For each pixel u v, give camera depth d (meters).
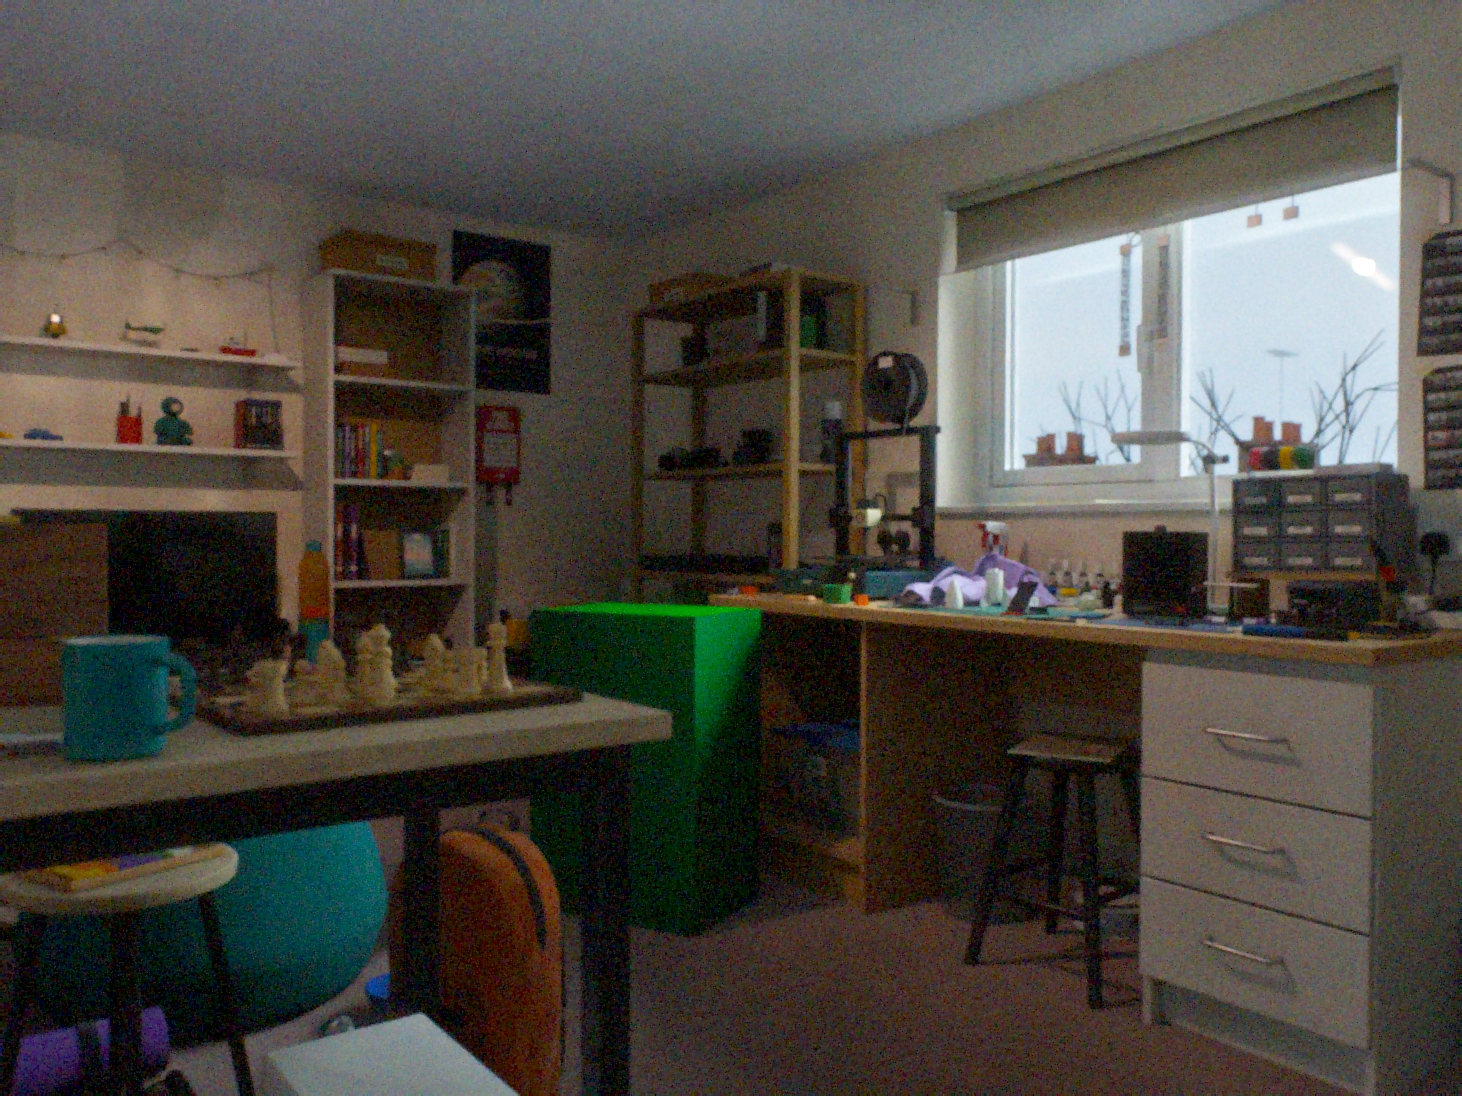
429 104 3.274
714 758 2.769
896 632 2.907
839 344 3.817
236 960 2.082
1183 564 2.465
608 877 1.210
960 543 3.402
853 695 3.555
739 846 2.889
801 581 3.207
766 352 3.599
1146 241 3.106
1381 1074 1.905
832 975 2.468
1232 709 2.068
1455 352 2.346
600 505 4.797
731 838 2.851
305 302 4.028
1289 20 2.616
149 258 3.770
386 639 1.217
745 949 2.619
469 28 2.777
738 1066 2.044
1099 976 2.306
